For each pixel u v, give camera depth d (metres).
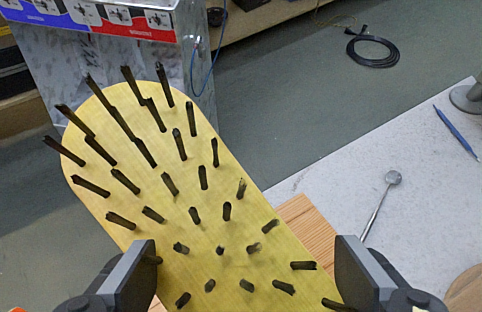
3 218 1.359
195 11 0.878
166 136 0.152
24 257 1.269
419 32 1.986
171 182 0.125
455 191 0.508
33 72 0.962
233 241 0.139
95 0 0.751
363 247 0.116
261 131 1.592
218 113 1.660
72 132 0.150
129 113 0.154
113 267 0.115
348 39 1.964
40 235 1.316
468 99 0.600
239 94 1.732
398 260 0.451
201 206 0.143
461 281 0.425
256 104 1.691
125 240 0.137
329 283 0.136
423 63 1.838
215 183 0.146
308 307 0.133
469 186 0.513
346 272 0.117
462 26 2.004
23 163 1.505
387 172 0.518
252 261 0.137
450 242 0.465
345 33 1.996
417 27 2.012
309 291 0.135
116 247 1.283
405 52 1.891
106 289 0.095
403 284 0.101
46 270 1.240
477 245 0.463
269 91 1.741
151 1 0.743
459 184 0.515
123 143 0.150
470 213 0.488
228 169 0.149
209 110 1.210
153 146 0.150
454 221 0.482
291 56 1.891
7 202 1.398
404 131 0.573
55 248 1.286
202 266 0.136
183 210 0.142
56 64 1.047
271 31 2.019
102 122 0.152
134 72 1.076
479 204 0.496
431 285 0.434
